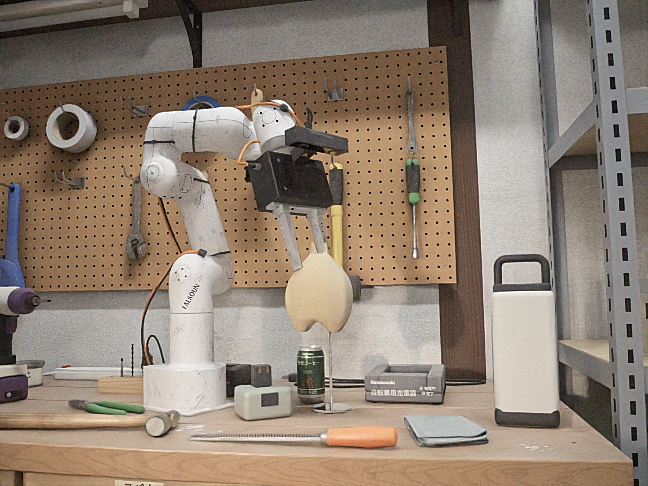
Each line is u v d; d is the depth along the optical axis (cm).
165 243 142.4
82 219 147.0
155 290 108.2
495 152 132.5
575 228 128.1
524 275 129.2
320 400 106.8
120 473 77.0
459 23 134.1
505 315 85.6
